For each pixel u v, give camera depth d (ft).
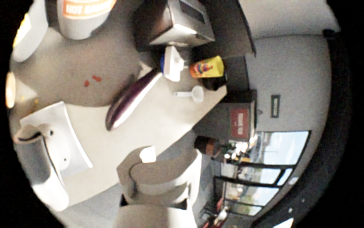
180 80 1.341
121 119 0.640
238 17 0.978
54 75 0.367
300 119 3.335
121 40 0.777
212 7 1.120
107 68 0.702
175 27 0.589
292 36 2.698
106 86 0.699
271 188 4.871
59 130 0.367
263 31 2.909
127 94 0.717
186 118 1.398
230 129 4.622
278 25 2.046
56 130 0.334
